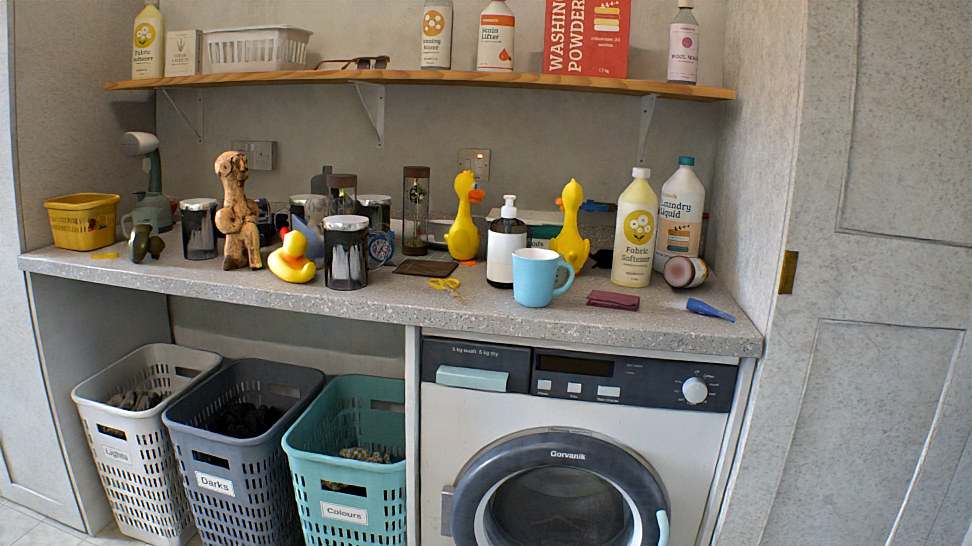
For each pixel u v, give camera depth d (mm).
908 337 892
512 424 1111
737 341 943
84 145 1398
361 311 1046
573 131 1507
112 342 1563
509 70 1310
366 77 1292
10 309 1273
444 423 1135
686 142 1463
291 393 1852
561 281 1224
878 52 794
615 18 1221
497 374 1070
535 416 1099
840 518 996
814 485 988
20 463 1431
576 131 1505
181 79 1370
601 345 1039
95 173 1459
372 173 1626
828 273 888
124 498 1417
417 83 1467
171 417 1354
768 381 949
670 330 962
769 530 1026
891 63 793
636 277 1192
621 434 1078
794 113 863
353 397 1813
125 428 1322
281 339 1808
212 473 1310
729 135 1300
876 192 848
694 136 1456
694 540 1111
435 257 1356
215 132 1678
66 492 1398
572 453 1052
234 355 1858
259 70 1375
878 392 925
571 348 1049
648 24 1407
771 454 980
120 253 1263
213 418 1512
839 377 932
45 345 1286
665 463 1078
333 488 1367
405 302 1043
